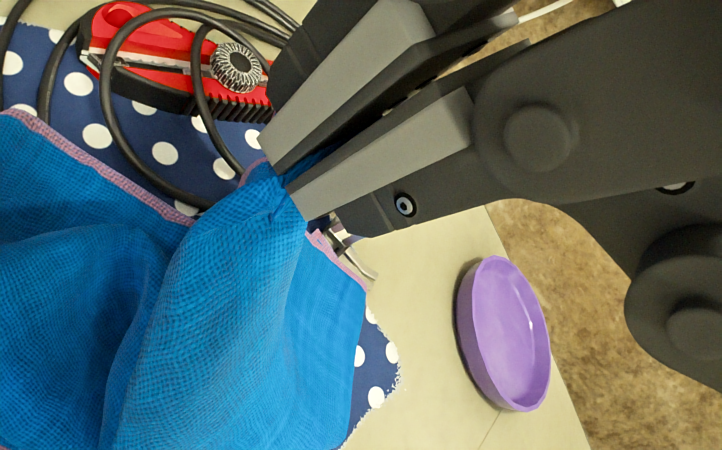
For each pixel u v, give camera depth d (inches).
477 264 10.19
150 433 2.76
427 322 8.92
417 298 8.97
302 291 6.05
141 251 4.25
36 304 3.33
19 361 3.14
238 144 7.00
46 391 3.37
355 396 6.88
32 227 4.05
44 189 4.16
